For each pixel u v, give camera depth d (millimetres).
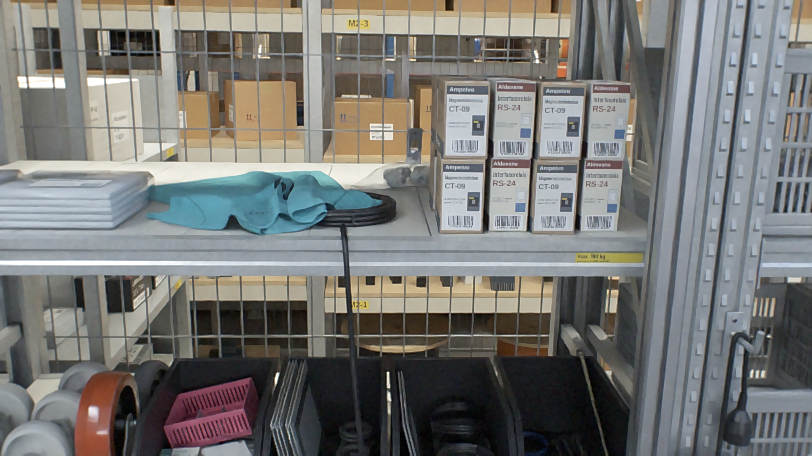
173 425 1160
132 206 988
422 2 3246
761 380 1506
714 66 860
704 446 976
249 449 1207
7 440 1096
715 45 854
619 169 935
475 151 908
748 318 938
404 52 4004
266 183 1196
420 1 3244
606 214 948
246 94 3302
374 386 1296
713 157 887
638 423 895
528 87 905
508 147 921
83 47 1514
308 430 1170
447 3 3490
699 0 785
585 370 1272
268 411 1090
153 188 1175
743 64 865
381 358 1284
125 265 885
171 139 2246
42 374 1539
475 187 918
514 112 911
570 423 1332
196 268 891
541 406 1322
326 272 899
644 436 893
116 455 1129
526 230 949
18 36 2155
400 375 1289
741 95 871
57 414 1208
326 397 1298
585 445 1293
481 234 932
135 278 1994
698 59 789
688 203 825
